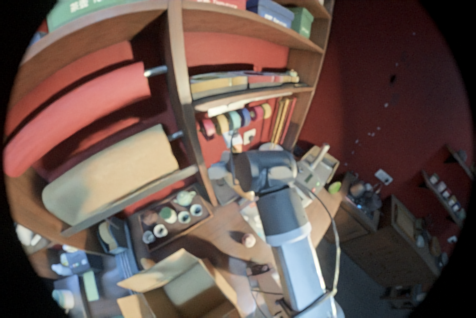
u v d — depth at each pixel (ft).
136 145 0.824
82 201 0.536
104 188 0.686
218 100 0.827
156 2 0.230
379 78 1.519
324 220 1.666
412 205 1.293
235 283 1.051
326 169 2.012
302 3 0.714
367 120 2.236
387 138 1.869
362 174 2.807
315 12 0.825
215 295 0.903
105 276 0.643
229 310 0.582
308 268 0.272
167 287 0.875
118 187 0.790
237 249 1.410
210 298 0.864
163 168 1.051
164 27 0.417
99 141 0.789
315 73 1.523
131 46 0.573
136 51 0.630
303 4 0.729
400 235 1.071
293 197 0.392
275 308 0.374
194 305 0.760
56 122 0.246
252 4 0.593
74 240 0.430
